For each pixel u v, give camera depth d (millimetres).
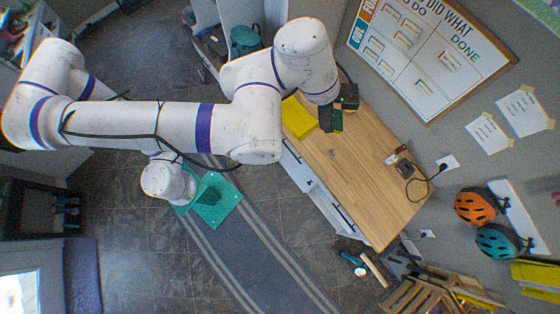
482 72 407
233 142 342
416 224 1198
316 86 397
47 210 1343
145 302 1337
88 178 1694
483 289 777
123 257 1460
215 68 1538
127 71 2134
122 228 1546
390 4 536
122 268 1425
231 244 1529
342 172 904
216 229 1566
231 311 1348
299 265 1473
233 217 1599
